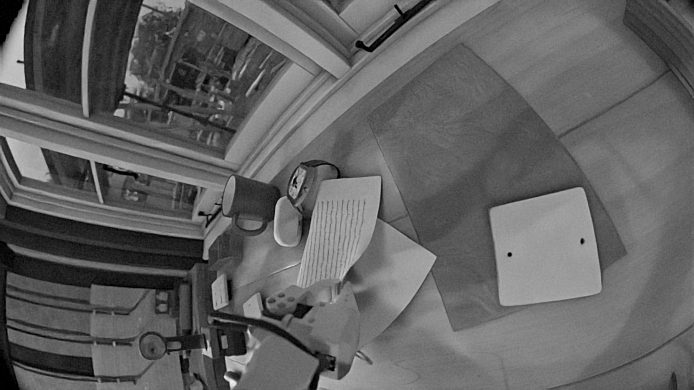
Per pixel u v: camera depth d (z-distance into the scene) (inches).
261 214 15.36
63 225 16.43
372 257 9.91
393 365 8.12
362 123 12.05
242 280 19.10
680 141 2.49
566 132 5.56
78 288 25.35
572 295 4.47
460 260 7.33
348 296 7.04
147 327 35.11
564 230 5.01
